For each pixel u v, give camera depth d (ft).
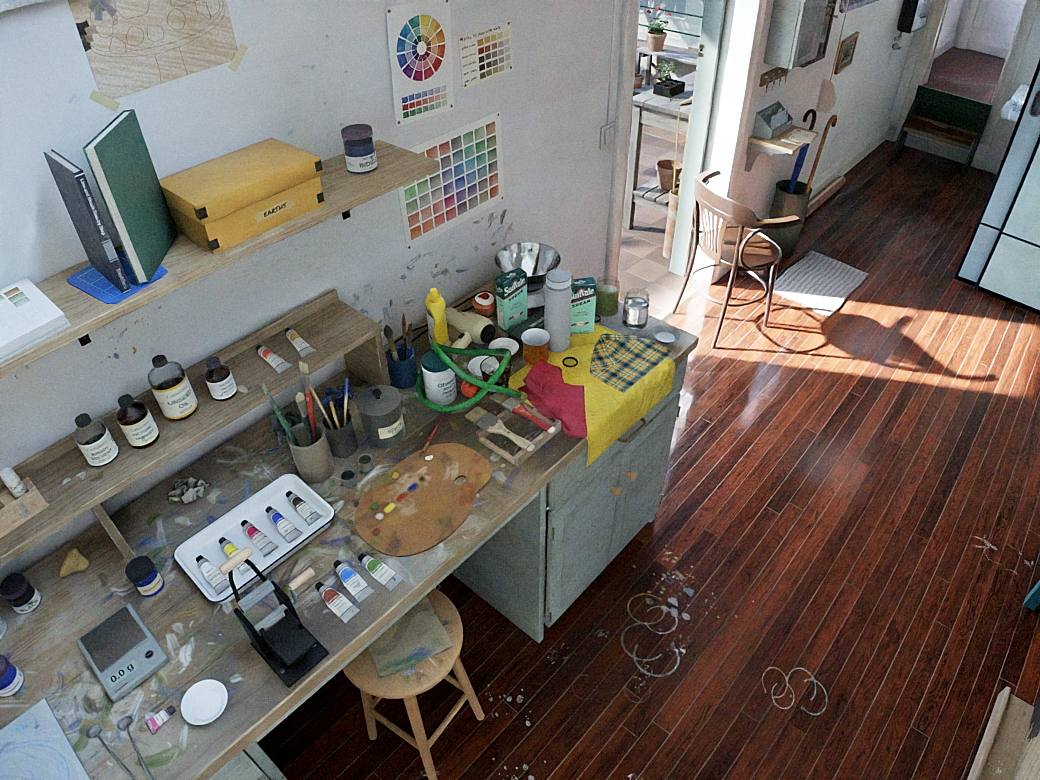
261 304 5.439
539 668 7.162
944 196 15.952
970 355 11.146
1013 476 9.049
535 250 7.226
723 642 7.344
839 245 13.983
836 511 8.688
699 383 10.654
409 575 4.673
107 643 4.147
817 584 7.866
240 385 5.044
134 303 3.826
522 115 6.817
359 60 5.103
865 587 7.806
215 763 3.704
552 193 7.802
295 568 4.716
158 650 4.140
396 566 4.729
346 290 6.081
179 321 4.927
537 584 6.608
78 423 4.188
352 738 6.581
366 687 5.043
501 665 7.192
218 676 4.090
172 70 4.073
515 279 6.512
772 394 10.441
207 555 4.781
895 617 7.484
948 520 8.511
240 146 4.686
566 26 6.700
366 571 4.699
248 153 4.518
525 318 6.897
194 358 5.167
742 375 10.792
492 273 7.613
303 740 6.554
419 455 5.515
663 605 7.717
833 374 10.790
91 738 3.745
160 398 4.564
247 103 4.576
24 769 3.553
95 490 4.254
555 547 6.269
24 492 4.018
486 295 6.855
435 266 6.846
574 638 7.425
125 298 3.817
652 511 8.199
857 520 8.566
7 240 3.755
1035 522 8.420
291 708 4.244
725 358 11.122
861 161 17.480
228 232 4.180
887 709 6.668
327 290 5.911
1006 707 4.118
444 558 4.779
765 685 6.945
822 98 13.117
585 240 8.800
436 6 5.389
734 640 7.357
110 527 4.423
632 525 7.793
